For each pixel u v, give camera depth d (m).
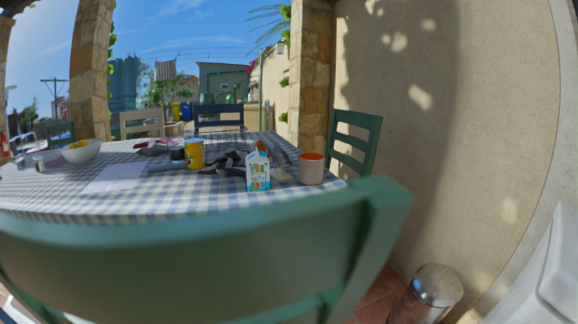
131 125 3.485
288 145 1.032
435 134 0.815
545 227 0.278
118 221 0.355
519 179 0.415
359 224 0.118
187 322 0.084
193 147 0.654
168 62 2.565
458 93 0.658
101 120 1.311
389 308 0.813
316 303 0.167
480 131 0.581
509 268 0.394
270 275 0.098
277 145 0.639
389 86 1.078
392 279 1.013
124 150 0.894
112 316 0.063
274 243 0.092
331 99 1.763
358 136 1.438
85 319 0.057
